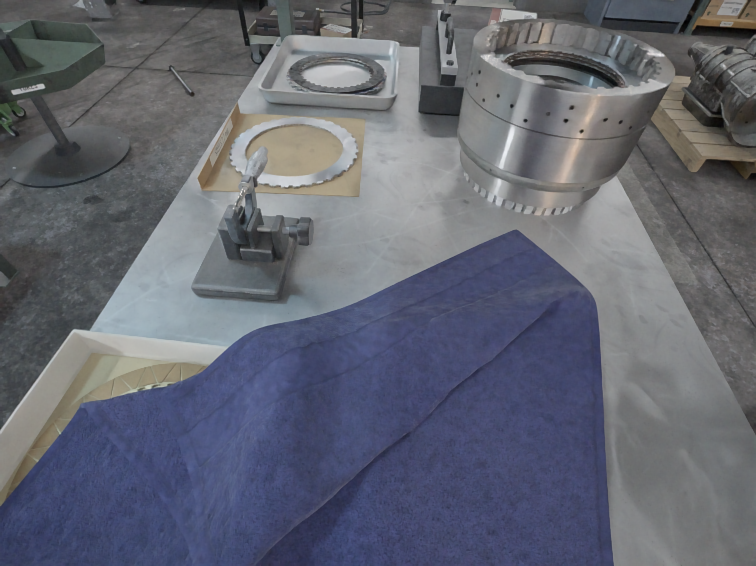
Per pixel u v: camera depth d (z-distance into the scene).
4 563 0.277
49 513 0.304
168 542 0.290
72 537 0.294
